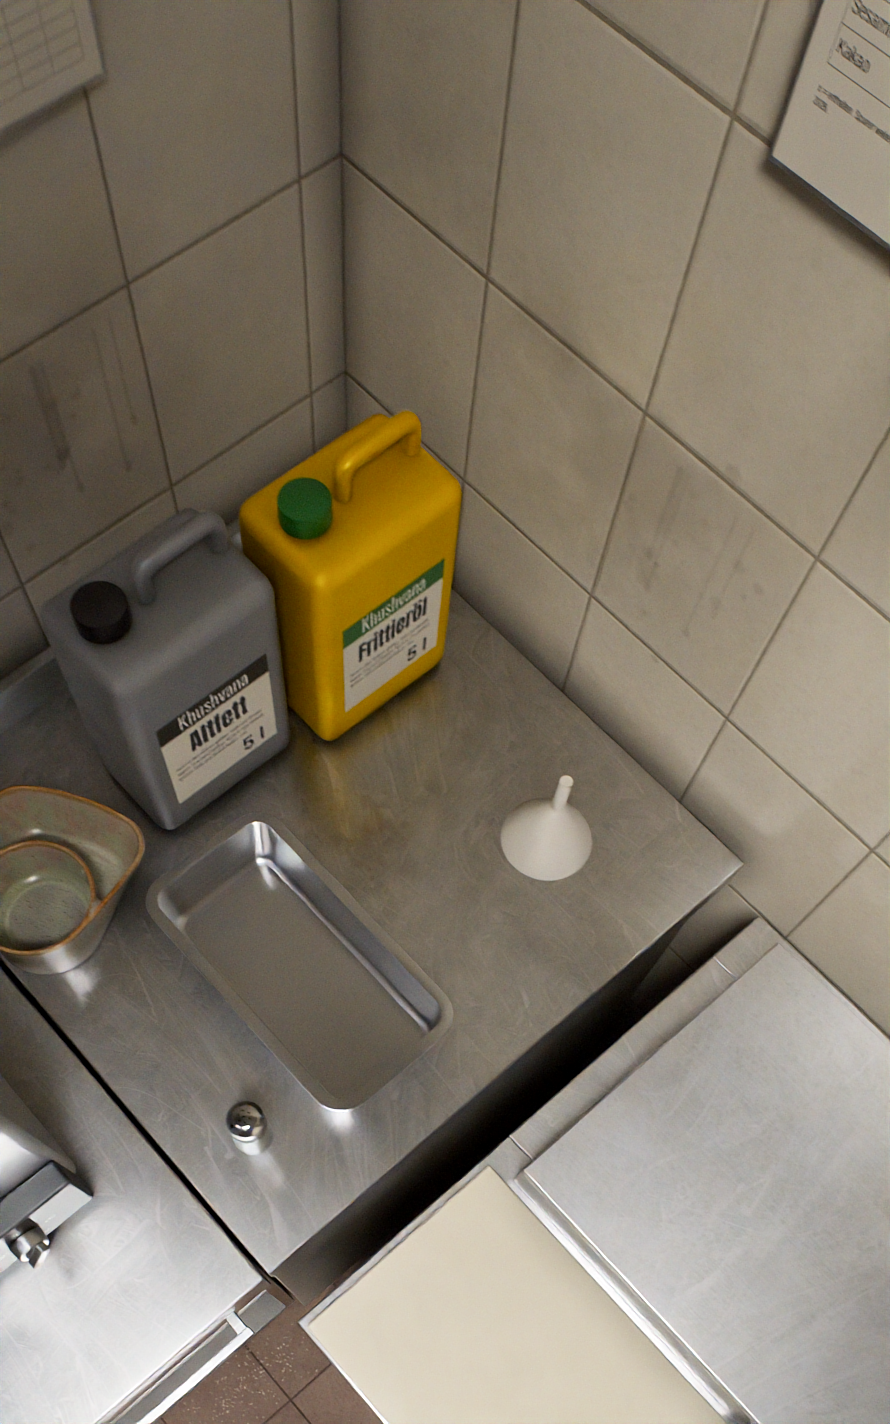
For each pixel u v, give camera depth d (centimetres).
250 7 74.5
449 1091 99.9
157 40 72.0
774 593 83.4
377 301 96.9
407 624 100.5
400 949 96.7
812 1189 92.1
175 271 86.1
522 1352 92.1
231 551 87.2
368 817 107.6
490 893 105.5
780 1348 88.4
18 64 65.7
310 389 106.4
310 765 109.1
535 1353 92.1
